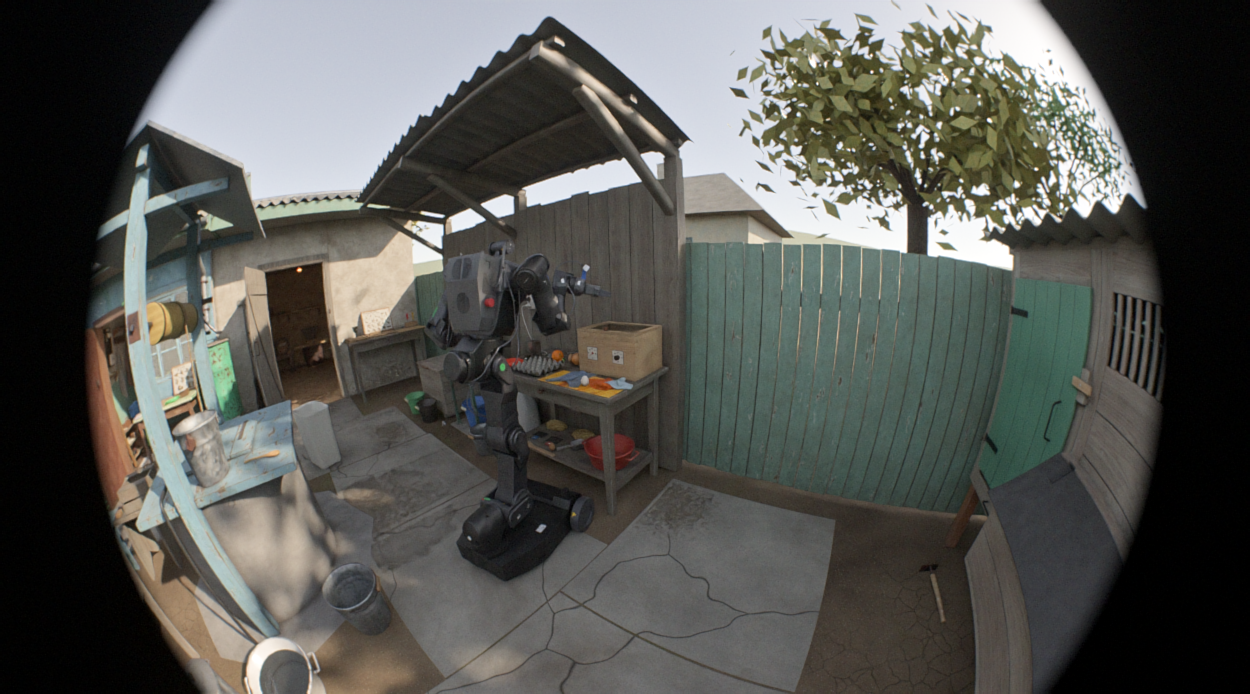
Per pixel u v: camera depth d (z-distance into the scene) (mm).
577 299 2351
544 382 1805
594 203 2086
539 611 1140
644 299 2038
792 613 1027
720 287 1899
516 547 1330
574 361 2080
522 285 1205
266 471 720
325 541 1112
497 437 1392
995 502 454
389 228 3796
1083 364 268
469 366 1170
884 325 1398
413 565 1277
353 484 1834
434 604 1076
